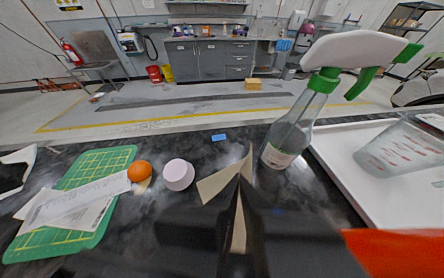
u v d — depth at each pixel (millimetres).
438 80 1174
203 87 2431
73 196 218
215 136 352
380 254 74
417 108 510
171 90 2335
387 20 2511
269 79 2844
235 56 2165
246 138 349
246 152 313
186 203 223
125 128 1518
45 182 239
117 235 182
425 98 1276
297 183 253
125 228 190
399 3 2242
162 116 1710
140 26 1932
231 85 2518
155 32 2160
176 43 1889
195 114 1748
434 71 1355
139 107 1884
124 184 242
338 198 228
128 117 1692
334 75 123
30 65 2122
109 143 327
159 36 2220
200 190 241
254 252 54
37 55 2034
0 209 197
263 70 2811
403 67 3263
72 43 2021
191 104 1948
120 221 197
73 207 205
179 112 1783
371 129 382
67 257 159
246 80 2306
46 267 150
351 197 215
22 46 1891
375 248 79
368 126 390
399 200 218
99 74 2518
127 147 315
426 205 210
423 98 1291
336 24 2473
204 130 371
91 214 199
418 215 198
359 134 362
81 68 1940
